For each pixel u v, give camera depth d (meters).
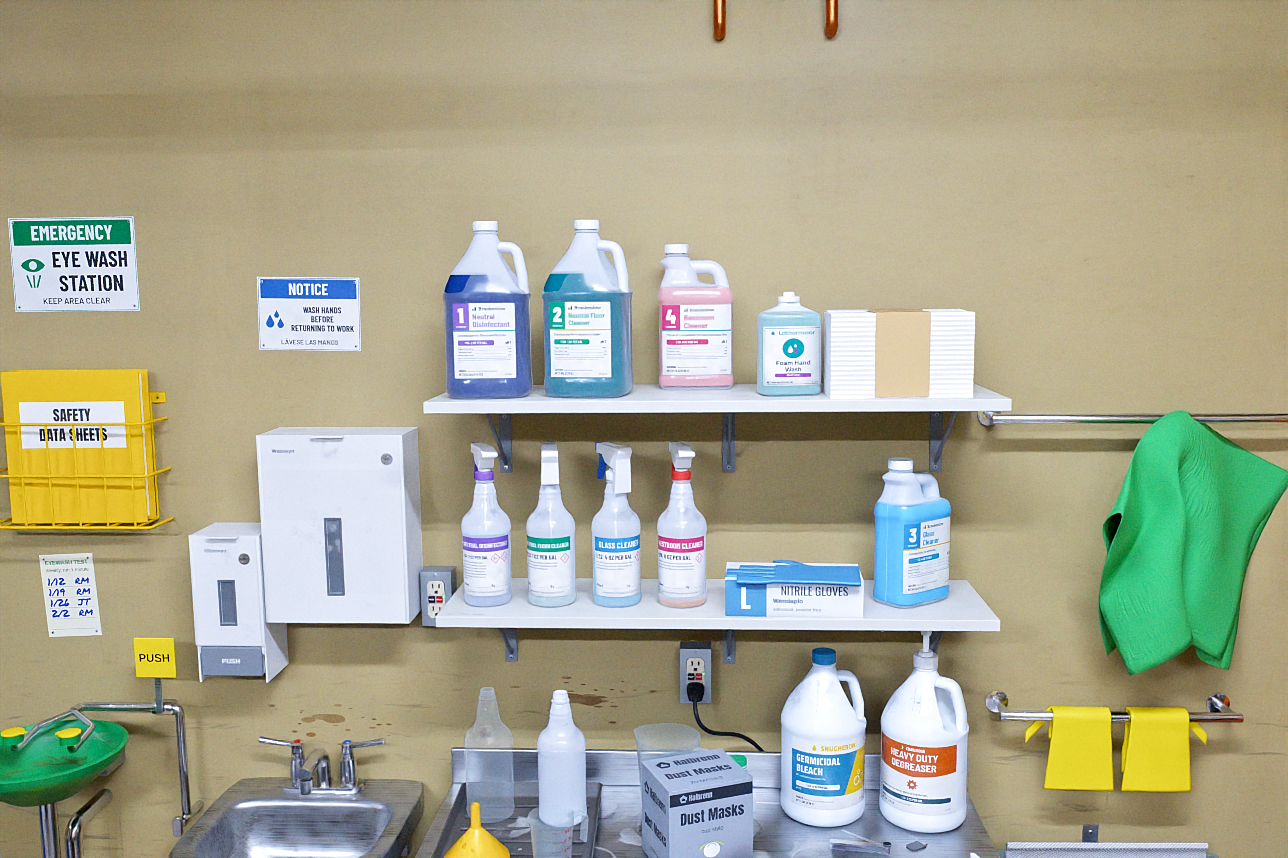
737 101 2.116
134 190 2.208
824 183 2.125
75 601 2.325
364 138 2.167
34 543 2.316
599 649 2.271
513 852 1.975
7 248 2.239
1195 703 2.211
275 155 2.182
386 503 2.140
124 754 2.359
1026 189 2.104
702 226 2.150
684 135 2.130
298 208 2.193
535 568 2.049
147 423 2.179
